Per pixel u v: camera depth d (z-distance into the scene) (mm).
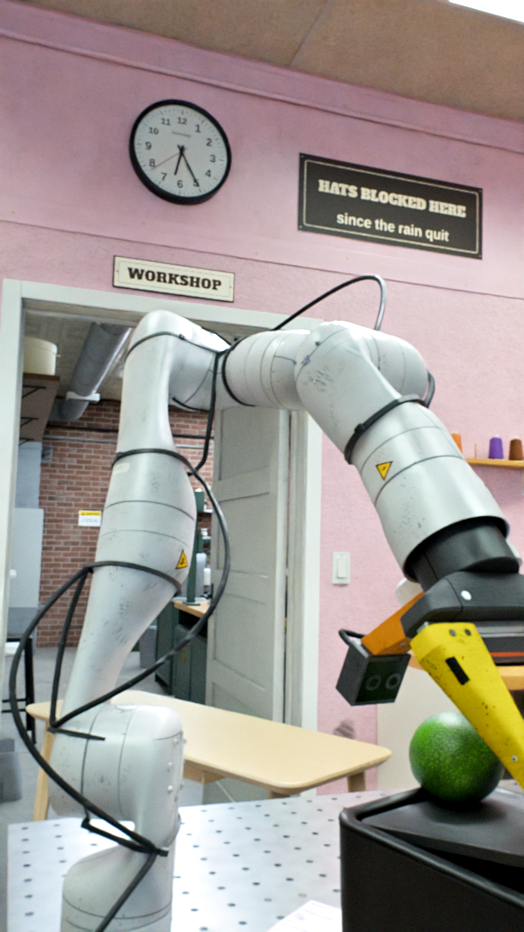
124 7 2566
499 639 2333
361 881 450
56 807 624
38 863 1157
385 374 560
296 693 2693
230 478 3509
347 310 2858
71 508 9260
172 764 629
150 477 730
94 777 610
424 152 3024
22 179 2512
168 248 2655
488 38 2676
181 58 2729
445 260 3011
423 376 582
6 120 2513
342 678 544
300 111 2865
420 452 496
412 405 525
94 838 1255
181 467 755
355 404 533
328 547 2746
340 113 2903
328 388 549
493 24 2607
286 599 2832
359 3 2519
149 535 703
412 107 3024
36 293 2484
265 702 2867
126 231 2606
